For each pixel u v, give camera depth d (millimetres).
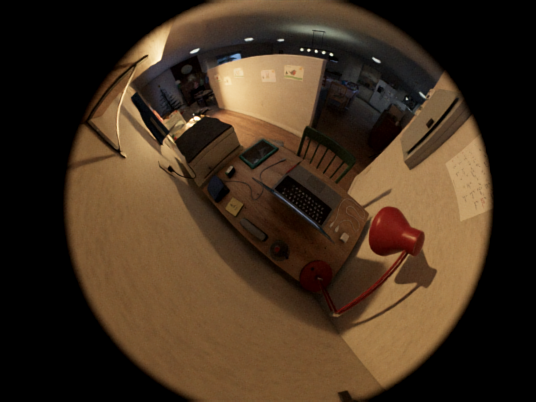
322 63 420
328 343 106
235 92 1414
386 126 1066
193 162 448
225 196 580
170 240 142
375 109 2689
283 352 67
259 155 631
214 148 507
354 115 2103
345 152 538
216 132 475
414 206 224
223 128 482
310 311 275
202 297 104
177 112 903
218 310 102
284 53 2369
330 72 2448
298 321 185
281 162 636
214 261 223
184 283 99
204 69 1625
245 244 576
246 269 318
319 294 468
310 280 441
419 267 95
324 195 561
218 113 2064
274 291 296
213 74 998
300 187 571
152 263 70
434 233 85
